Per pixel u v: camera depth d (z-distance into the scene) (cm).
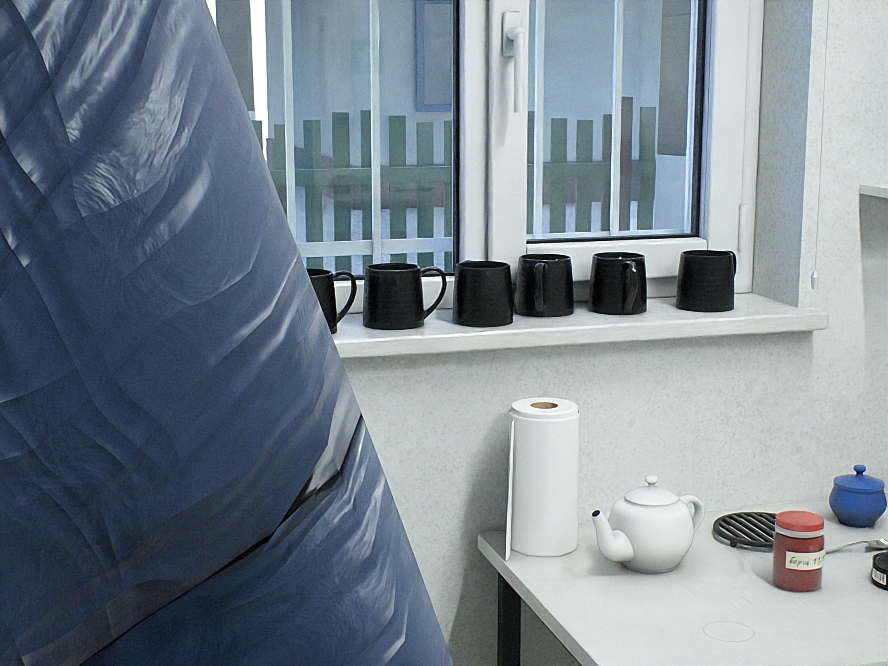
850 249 222.9
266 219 19.2
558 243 225.3
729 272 218.1
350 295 205.0
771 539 205.6
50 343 17.7
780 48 223.1
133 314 17.9
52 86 17.2
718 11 222.6
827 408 227.3
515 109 211.5
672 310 220.0
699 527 215.7
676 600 186.3
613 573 196.2
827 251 221.8
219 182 18.5
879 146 220.9
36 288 17.5
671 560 194.7
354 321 211.1
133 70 17.8
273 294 18.9
